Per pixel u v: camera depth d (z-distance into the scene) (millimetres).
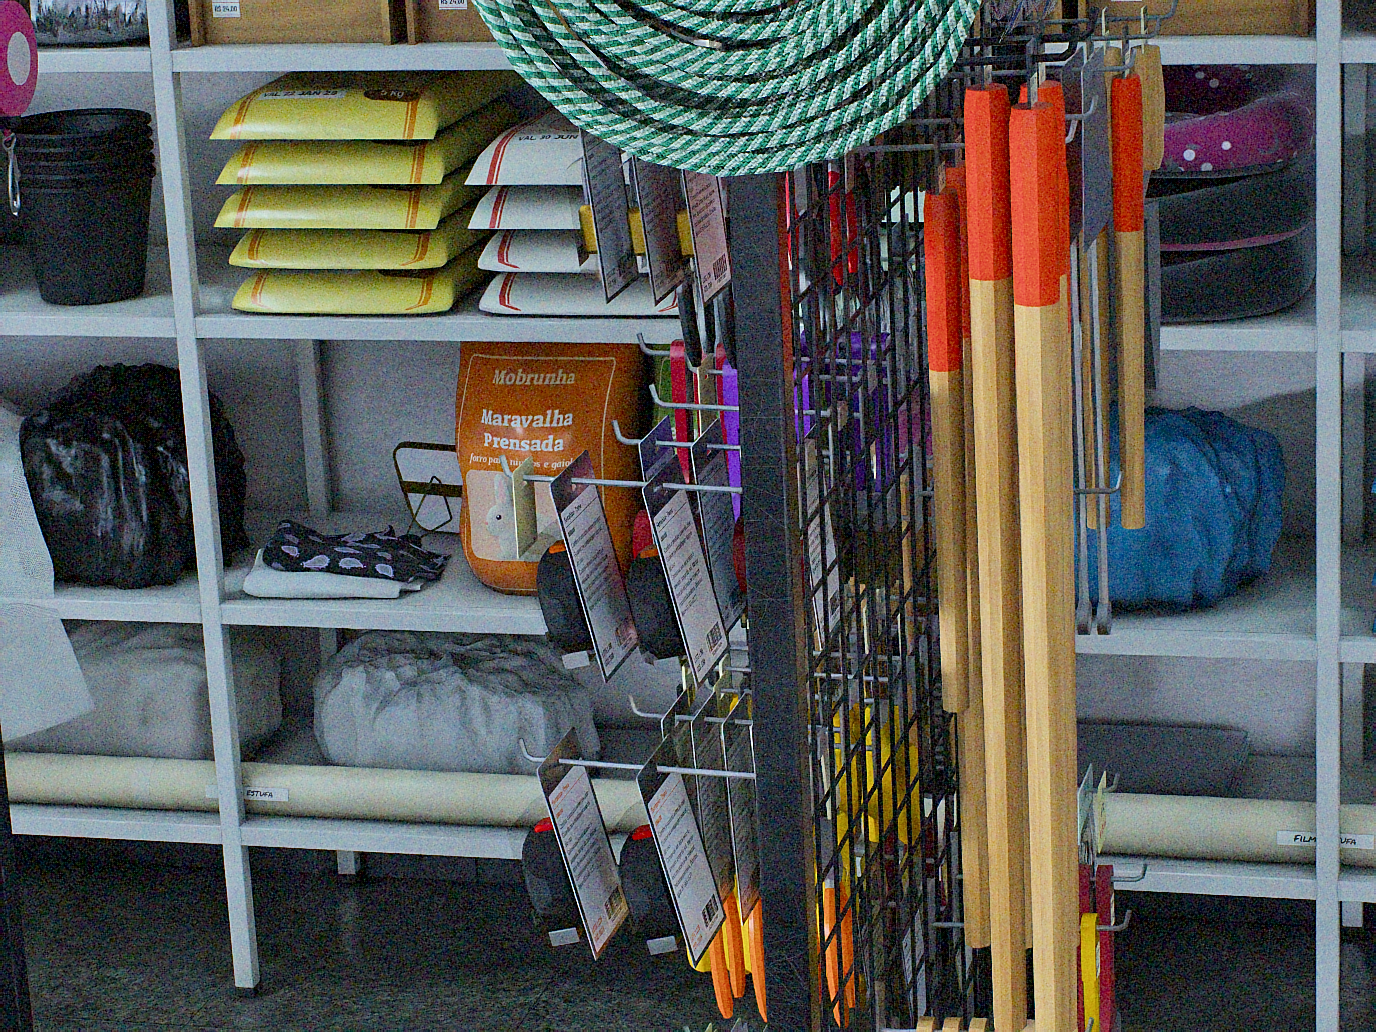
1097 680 4553
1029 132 2175
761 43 2142
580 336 4147
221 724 4408
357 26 4161
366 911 4763
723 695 2727
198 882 4892
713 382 2674
